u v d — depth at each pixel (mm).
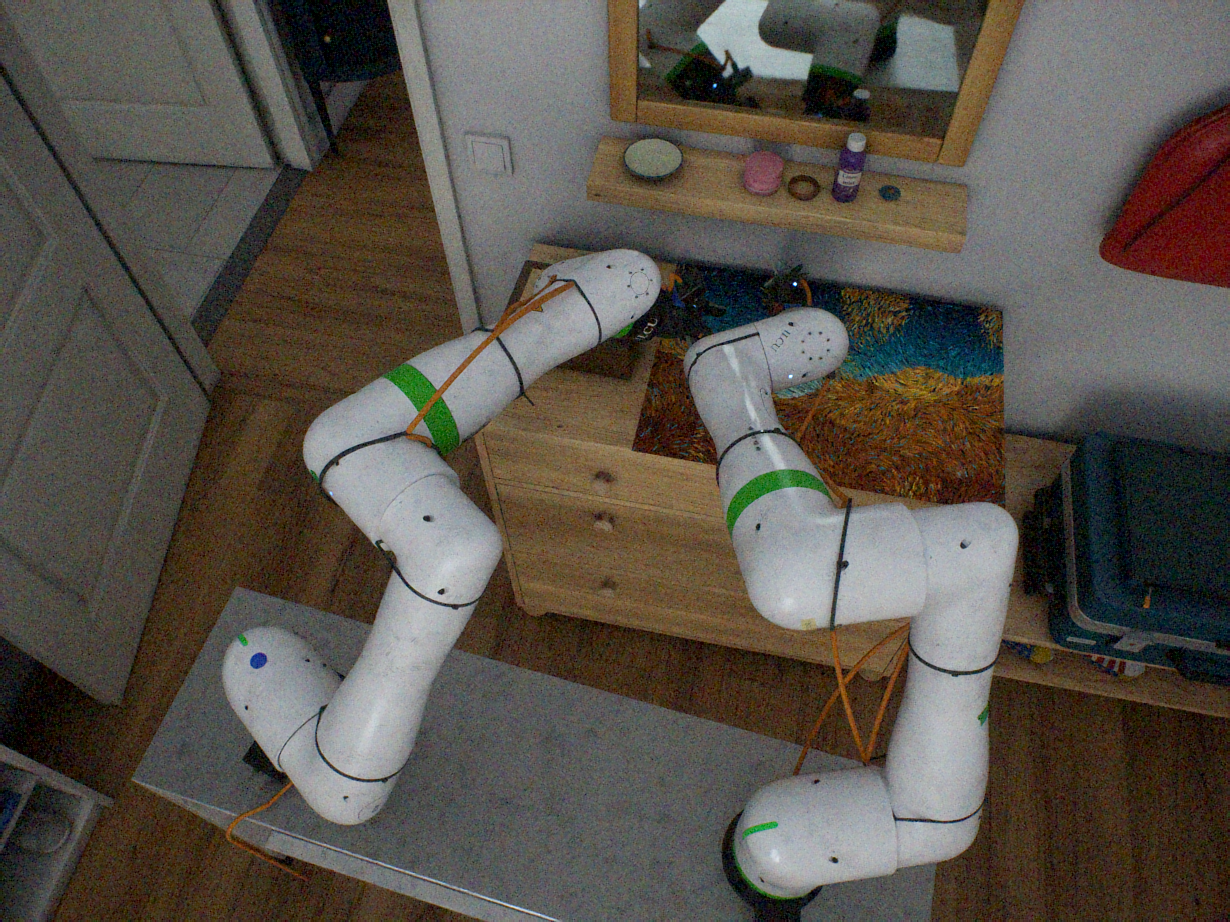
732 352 1274
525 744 1437
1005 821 2052
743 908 1310
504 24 1452
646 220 1738
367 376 2730
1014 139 1435
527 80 1531
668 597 2039
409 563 1014
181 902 1970
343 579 2380
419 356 1140
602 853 1351
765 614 967
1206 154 1291
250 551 2424
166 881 1993
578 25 1427
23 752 2142
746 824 1157
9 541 1803
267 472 2554
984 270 1669
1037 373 1863
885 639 1166
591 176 1537
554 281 1253
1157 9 1224
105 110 3058
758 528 991
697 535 1773
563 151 1641
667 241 1772
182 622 2317
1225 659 1638
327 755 1147
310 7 2790
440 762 1423
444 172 1718
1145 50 1274
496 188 1747
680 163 1519
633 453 1566
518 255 1889
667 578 1962
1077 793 2082
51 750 2145
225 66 2859
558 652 2272
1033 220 1555
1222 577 1549
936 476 1525
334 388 2708
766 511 995
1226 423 1867
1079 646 1710
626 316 1261
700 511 1695
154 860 2016
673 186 1523
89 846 2031
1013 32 1294
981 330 1692
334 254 2998
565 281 1230
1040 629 1764
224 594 2358
